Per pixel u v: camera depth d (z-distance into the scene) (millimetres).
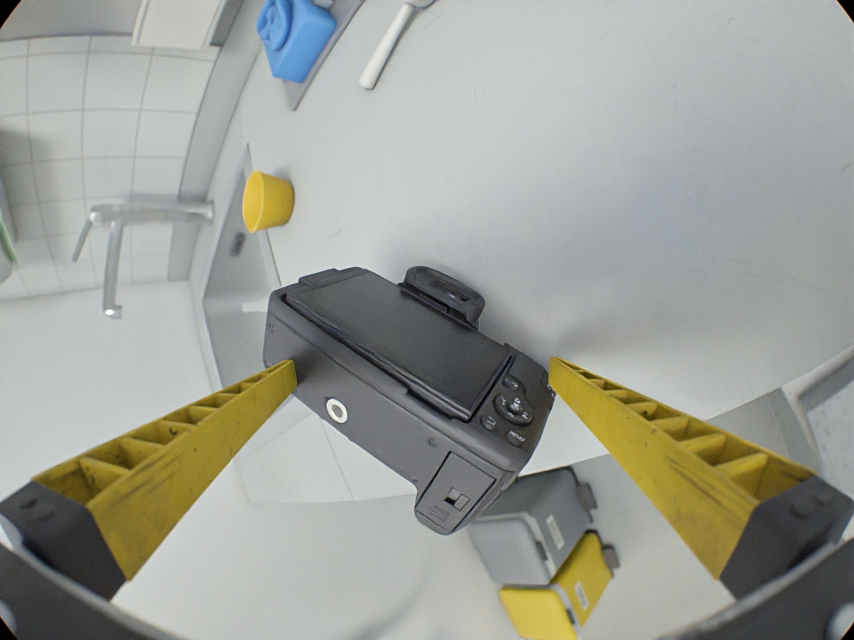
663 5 95
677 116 108
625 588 951
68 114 279
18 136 234
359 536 821
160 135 429
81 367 555
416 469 127
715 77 91
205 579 542
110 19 213
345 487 332
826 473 380
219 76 393
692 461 53
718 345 112
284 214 325
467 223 192
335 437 328
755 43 73
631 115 122
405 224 225
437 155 199
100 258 571
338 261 284
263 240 390
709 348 115
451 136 190
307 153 304
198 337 790
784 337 92
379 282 175
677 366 126
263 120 379
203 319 714
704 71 94
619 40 115
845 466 345
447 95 187
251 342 741
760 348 100
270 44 260
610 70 123
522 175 165
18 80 170
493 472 111
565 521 946
